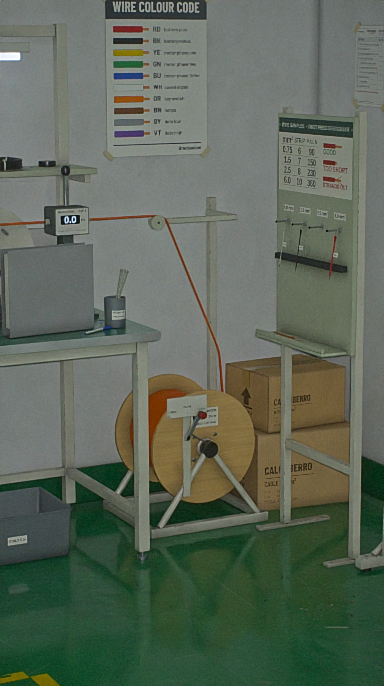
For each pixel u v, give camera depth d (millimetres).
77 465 5967
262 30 6022
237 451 5704
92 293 5172
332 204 5152
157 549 5431
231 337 6185
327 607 4861
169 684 4277
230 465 5700
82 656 4477
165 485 5588
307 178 5278
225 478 5699
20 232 5337
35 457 5880
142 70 5815
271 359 6101
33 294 5049
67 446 5834
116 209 5864
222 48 5956
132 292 5952
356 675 4334
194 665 4408
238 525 5700
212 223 5914
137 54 5796
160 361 6057
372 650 4513
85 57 5706
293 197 5372
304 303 5370
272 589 5024
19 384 5801
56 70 5577
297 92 6138
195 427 5529
